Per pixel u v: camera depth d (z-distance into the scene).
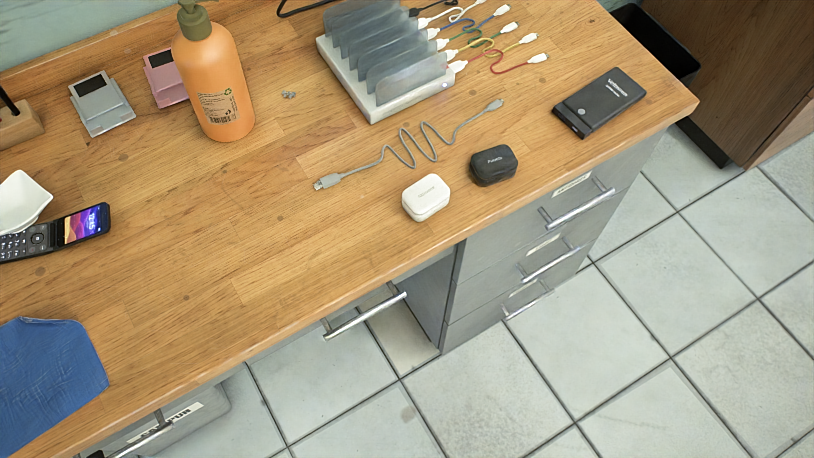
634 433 1.450
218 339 0.776
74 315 0.789
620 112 0.933
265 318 0.789
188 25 0.740
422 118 0.937
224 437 1.439
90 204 0.864
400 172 0.892
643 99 0.957
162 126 0.927
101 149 0.907
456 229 0.850
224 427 1.450
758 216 1.721
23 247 0.824
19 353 0.764
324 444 1.434
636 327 1.569
